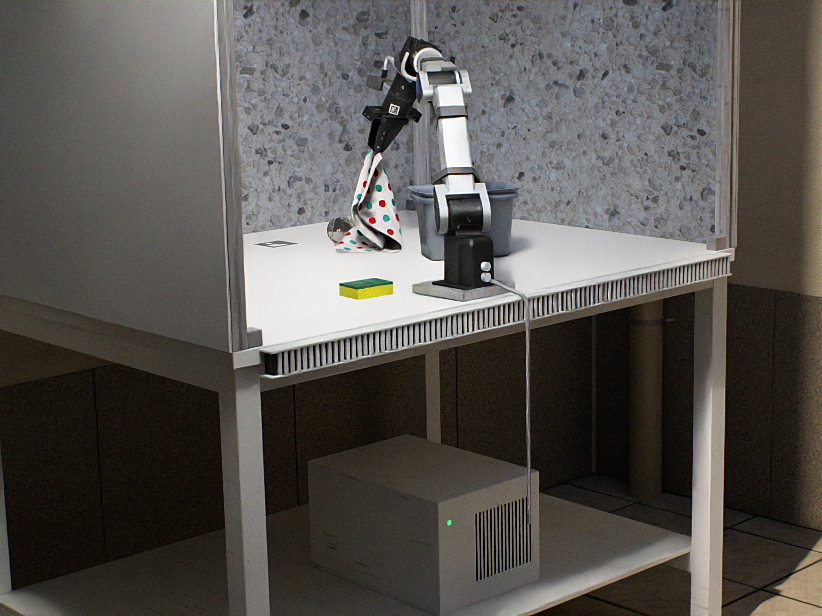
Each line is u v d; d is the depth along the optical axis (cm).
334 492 328.5
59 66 271.8
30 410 340.8
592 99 353.9
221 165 242.2
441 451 338.2
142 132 256.3
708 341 333.2
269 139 364.6
